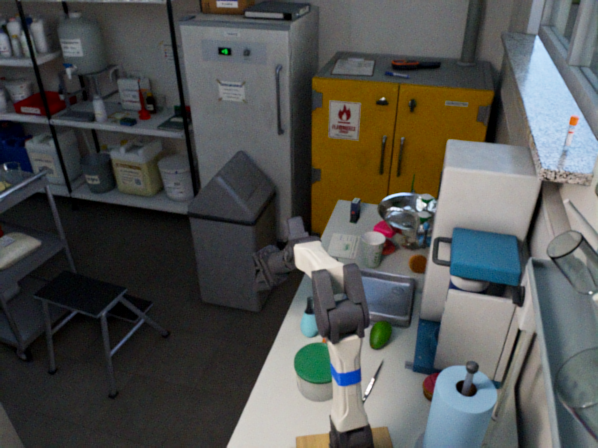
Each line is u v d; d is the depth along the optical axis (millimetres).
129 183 3614
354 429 985
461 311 1161
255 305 2774
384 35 2935
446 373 1010
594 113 1145
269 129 2754
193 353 2565
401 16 2854
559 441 561
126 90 3418
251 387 2382
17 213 3758
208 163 2990
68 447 2113
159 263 3217
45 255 2428
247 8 2633
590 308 777
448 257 1297
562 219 1083
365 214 1990
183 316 2798
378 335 1362
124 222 3640
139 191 3624
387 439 1126
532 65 1626
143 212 3759
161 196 3660
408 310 1461
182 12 3198
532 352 1223
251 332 2688
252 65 2584
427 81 2495
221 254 2638
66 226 3599
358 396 959
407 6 2817
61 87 3393
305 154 3131
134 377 2437
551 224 1069
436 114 2474
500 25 2734
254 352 2567
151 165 3548
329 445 1005
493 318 1146
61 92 3573
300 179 3101
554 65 1639
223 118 2798
